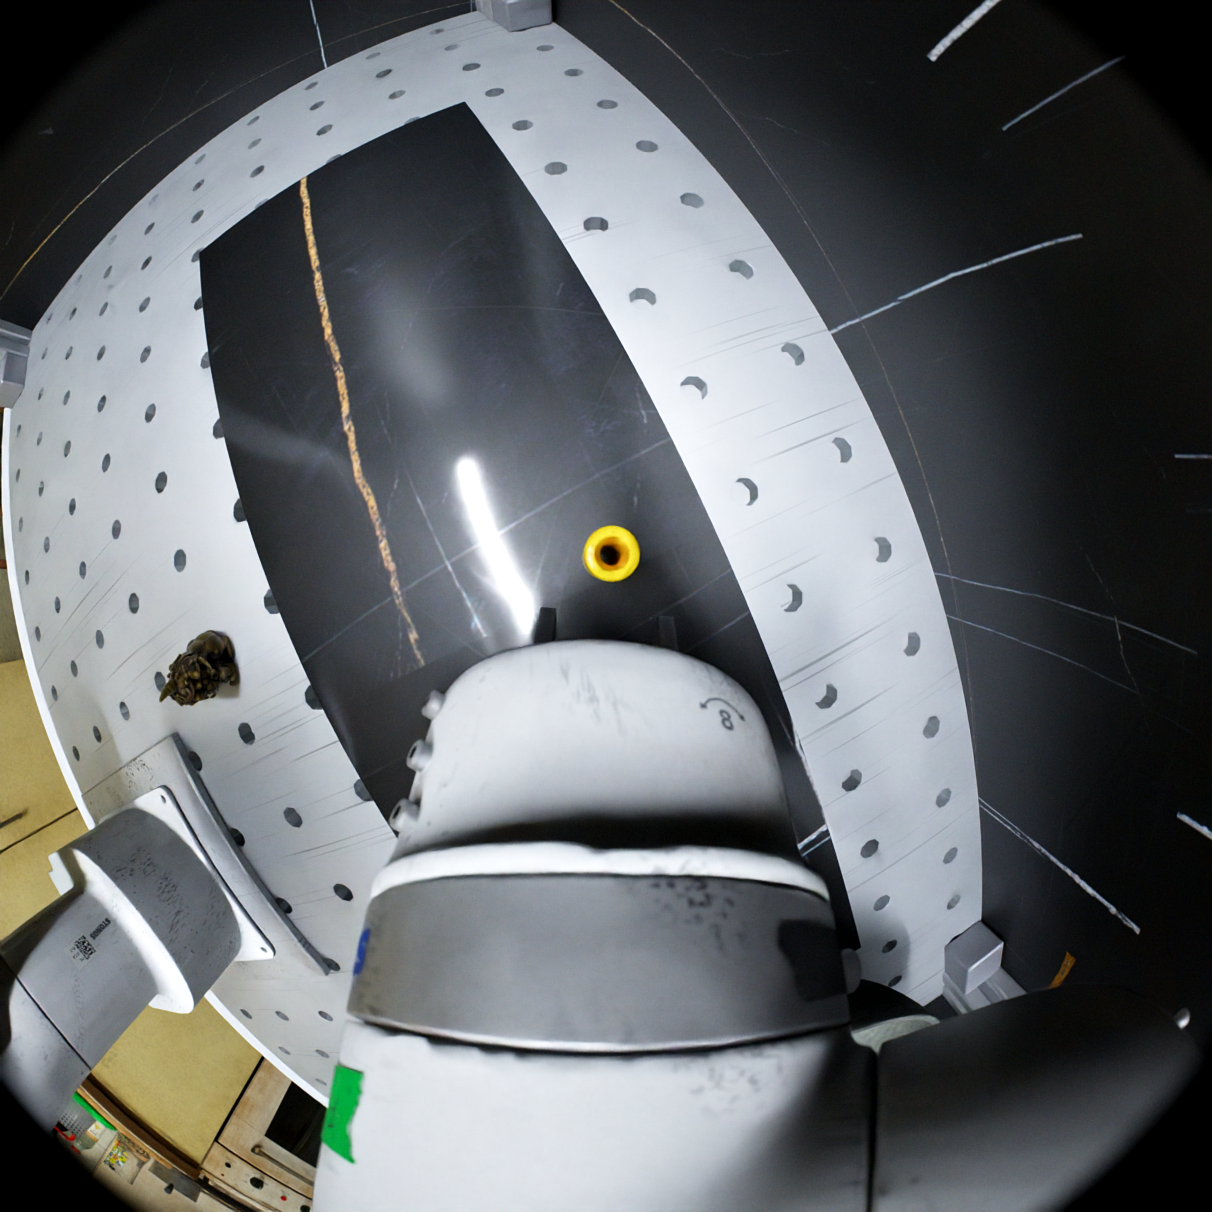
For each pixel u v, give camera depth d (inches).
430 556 8.13
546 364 7.92
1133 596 3.58
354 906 8.69
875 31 2.00
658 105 7.27
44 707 8.19
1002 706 7.35
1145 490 2.93
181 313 7.44
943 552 7.86
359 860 8.59
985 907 9.10
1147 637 3.42
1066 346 3.27
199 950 6.32
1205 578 2.21
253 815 8.47
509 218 7.61
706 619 8.35
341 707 8.30
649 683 3.48
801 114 4.51
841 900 8.97
